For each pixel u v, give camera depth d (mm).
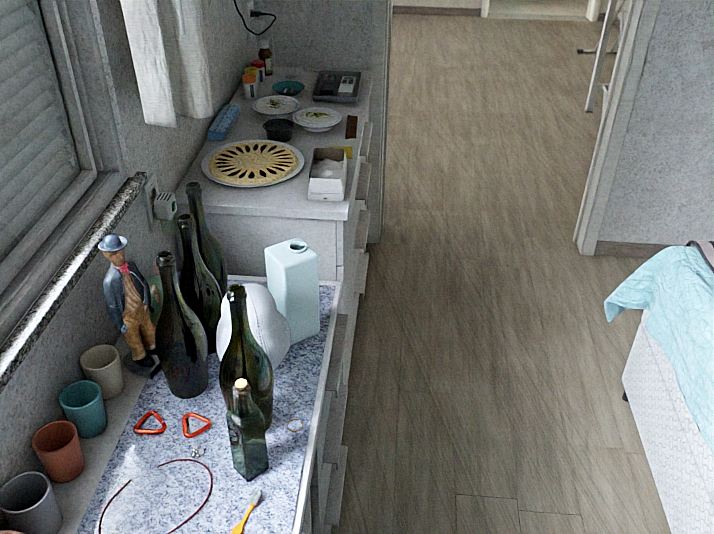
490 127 4127
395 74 4841
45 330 1153
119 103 1395
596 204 2875
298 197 1724
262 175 1788
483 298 2770
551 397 2331
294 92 2236
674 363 1874
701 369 1699
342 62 2618
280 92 2236
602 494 2017
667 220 2904
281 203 1699
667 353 1914
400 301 2747
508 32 5676
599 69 4169
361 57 2601
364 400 2309
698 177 2776
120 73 1392
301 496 1126
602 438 2188
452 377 2403
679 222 2905
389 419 2242
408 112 4296
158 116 1363
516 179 3596
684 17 2420
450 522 1935
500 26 5811
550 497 2006
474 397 2326
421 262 2970
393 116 4243
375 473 2068
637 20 2446
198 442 1210
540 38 5555
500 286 2837
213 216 1722
